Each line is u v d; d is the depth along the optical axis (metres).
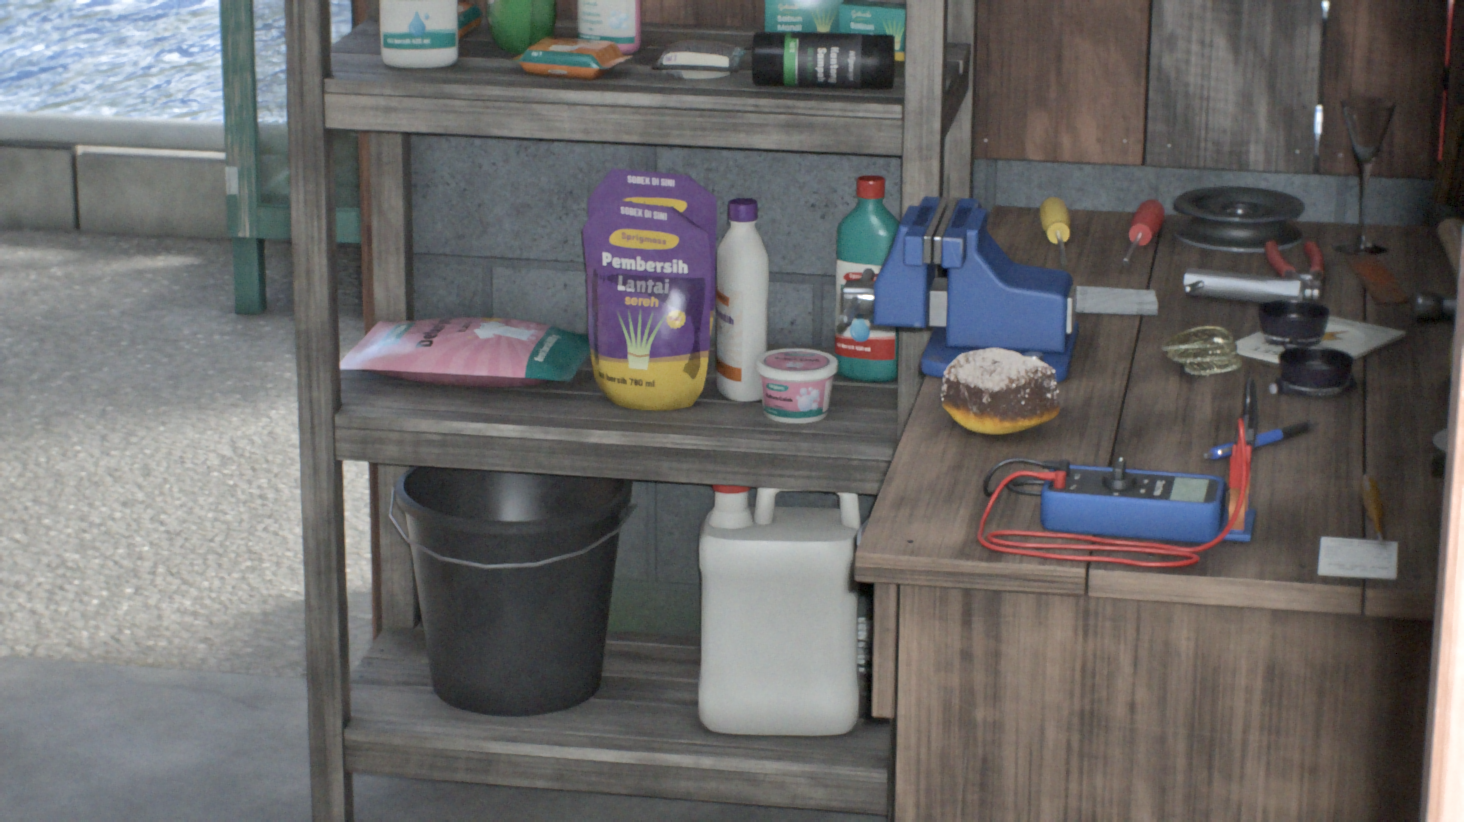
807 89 3.722
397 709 4.051
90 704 4.413
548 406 3.906
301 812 4.110
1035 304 3.100
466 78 3.762
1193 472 2.856
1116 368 3.122
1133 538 2.707
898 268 3.114
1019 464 2.871
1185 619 2.673
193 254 6.404
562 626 4.001
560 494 4.168
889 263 3.114
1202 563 2.656
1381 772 2.684
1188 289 3.274
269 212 5.954
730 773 3.931
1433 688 0.500
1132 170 4.005
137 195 6.512
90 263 6.343
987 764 2.738
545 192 4.134
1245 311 3.295
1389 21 3.904
